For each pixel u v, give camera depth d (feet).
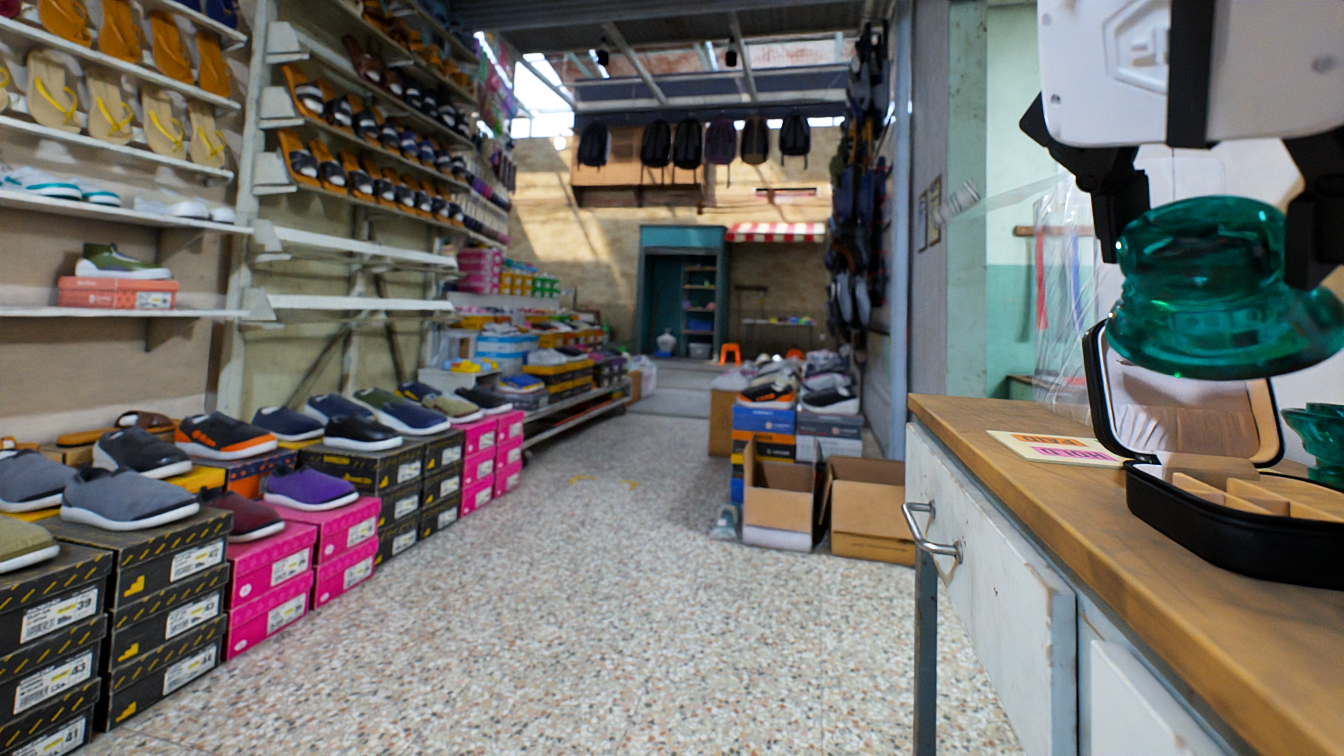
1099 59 0.673
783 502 6.061
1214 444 1.103
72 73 4.855
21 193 4.072
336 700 3.553
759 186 29.703
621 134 30.336
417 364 9.321
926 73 7.184
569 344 12.260
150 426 5.279
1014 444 1.558
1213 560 0.818
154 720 3.332
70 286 4.724
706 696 3.719
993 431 1.731
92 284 4.674
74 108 4.631
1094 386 1.175
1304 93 0.529
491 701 3.596
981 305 5.641
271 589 4.183
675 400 15.813
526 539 6.093
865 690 3.838
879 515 5.826
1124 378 1.186
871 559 5.887
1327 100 0.518
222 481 4.781
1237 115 0.581
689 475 8.681
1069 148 0.829
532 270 14.472
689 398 16.266
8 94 4.350
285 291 6.720
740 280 29.536
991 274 7.620
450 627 4.395
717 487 8.141
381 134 7.527
